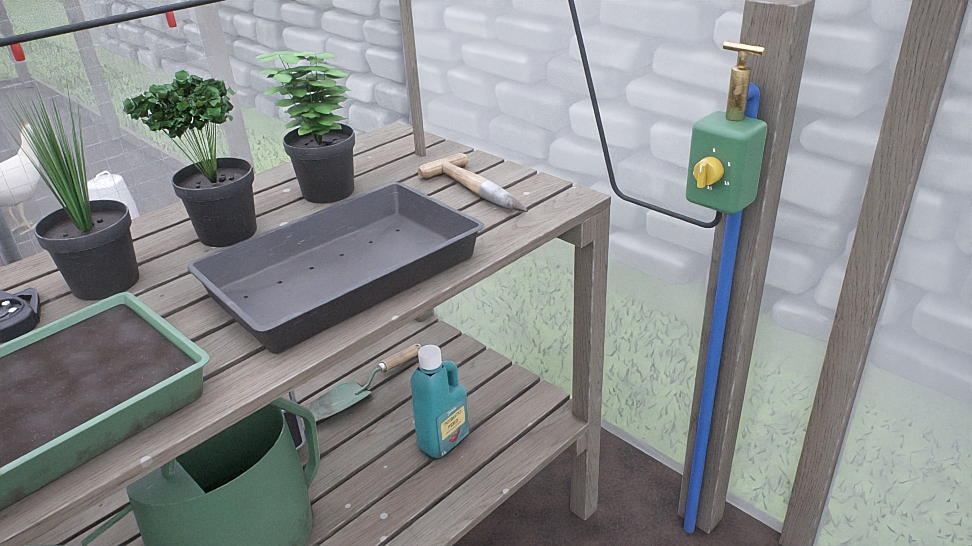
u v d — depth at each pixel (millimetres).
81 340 891
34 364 857
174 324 996
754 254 1234
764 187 1169
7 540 705
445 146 1486
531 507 1700
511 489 1366
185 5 1034
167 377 827
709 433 1480
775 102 1099
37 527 722
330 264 1103
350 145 1258
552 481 1762
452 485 1377
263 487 1140
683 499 1621
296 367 904
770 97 1102
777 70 1077
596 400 1488
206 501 1076
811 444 1409
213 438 1257
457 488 1370
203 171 1204
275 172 1418
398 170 1396
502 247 1128
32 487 746
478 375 1643
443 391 1359
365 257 1116
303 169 1253
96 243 1005
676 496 1705
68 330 916
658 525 1639
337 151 1237
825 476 1416
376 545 1272
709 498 1559
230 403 853
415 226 1192
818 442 1395
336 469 1426
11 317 990
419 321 1826
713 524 1607
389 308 1003
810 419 1387
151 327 914
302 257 1125
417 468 1422
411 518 1318
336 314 963
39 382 824
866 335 1235
